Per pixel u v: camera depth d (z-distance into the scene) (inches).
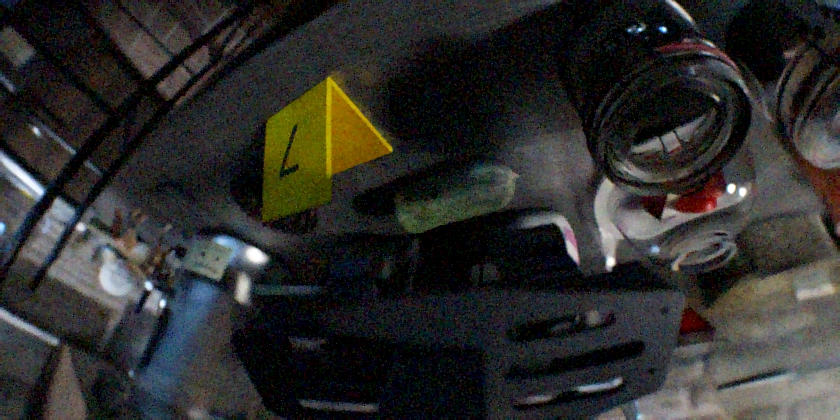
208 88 24.84
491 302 2.94
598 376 3.01
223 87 10.88
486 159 10.93
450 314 3.04
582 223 13.98
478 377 2.69
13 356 30.97
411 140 11.79
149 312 53.02
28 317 35.90
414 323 3.12
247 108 11.69
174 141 14.40
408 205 12.62
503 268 6.11
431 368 2.95
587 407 3.14
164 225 26.41
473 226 15.86
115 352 51.01
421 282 21.03
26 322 32.58
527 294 2.87
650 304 2.71
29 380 32.58
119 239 21.72
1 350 28.93
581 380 3.05
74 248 49.73
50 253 21.92
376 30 8.34
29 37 12.39
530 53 8.04
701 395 13.07
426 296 3.02
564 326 3.52
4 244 34.27
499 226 15.44
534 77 8.64
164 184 18.90
